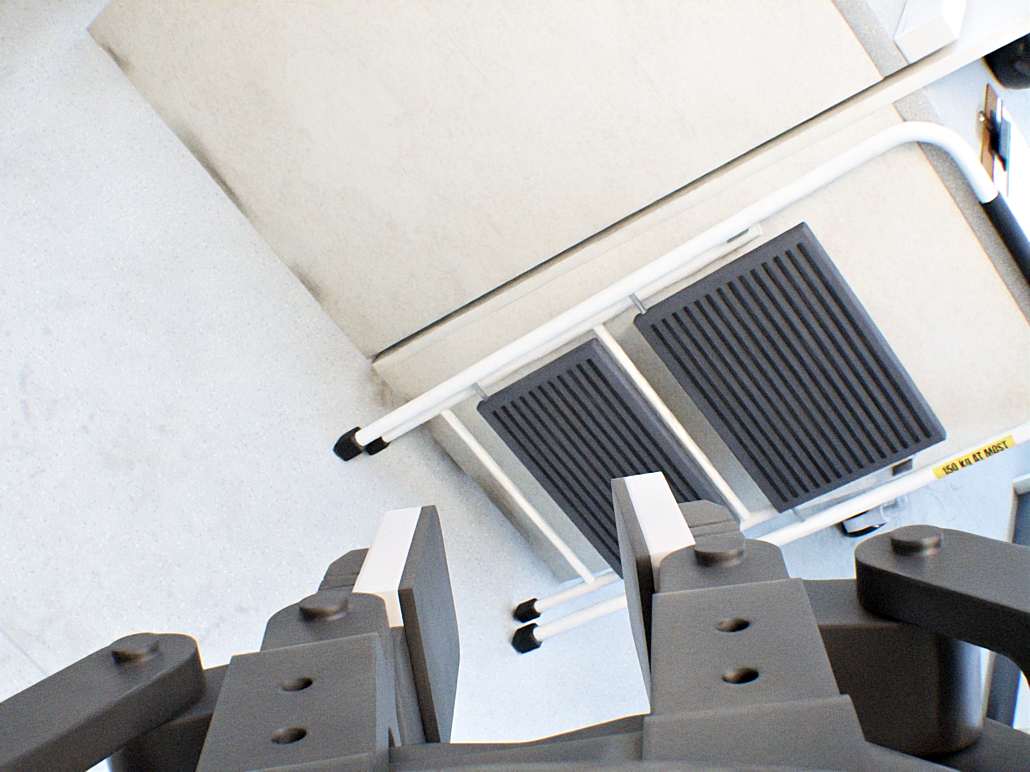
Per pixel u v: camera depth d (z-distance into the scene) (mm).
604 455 1580
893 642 107
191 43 1570
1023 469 3583
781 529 1577
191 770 109
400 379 1807
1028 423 1387
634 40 1324
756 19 1252
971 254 1317
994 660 3014
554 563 1927
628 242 1496
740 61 1289
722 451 1644
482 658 1774
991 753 107
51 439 1399
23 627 1295
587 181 1464
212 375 1600
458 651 161
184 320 1596
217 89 1602
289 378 1693
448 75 1448
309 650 95
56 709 101
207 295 1637
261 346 1676
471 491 1874
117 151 1603
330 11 1455
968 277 1336
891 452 1456
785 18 1238
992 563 103
